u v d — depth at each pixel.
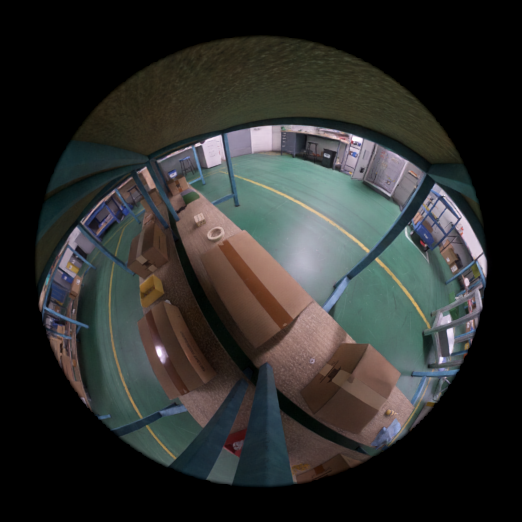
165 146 0.394
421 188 0.094
